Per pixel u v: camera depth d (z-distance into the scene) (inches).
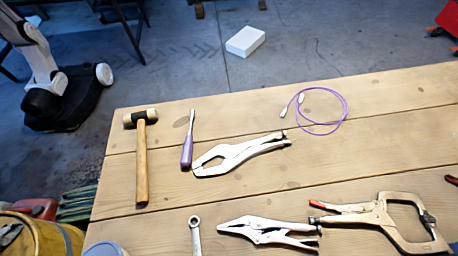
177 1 117.39
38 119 64.44
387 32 92.53
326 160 24.31
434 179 22.58
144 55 91.75
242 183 23.27
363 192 22.12
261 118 28.05
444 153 24.15
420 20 95.96
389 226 19.72
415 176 22.83
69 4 120.39
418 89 29.55
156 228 21.11
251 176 23.67
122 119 29.07
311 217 20.41
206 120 28.30
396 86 30.06
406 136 25.55
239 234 20.46
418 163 23.62
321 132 26.42
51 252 24.85
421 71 31.44
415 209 21.02
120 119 29.09
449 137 25.24
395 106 28.12
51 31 105.50
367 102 28.71
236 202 22.16
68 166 63.46
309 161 24.34
